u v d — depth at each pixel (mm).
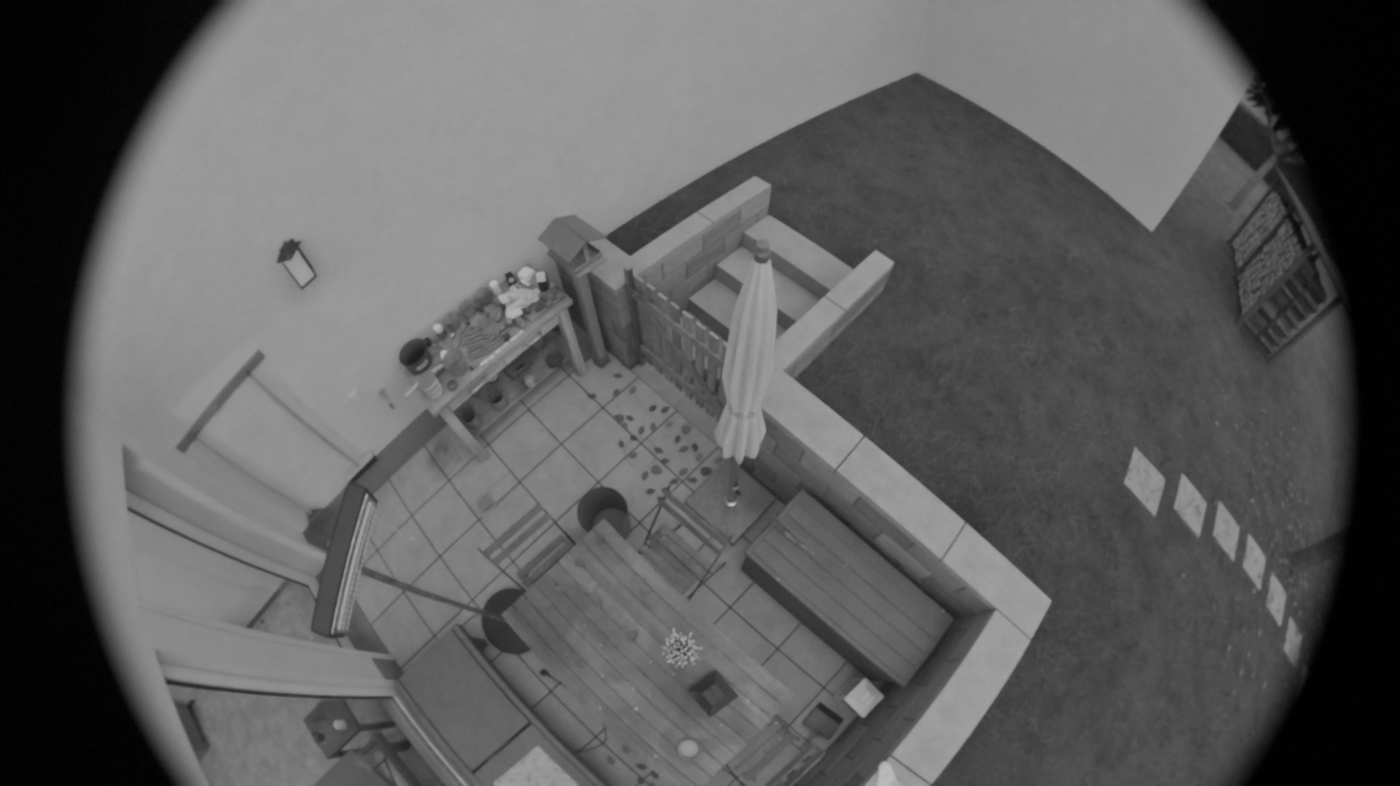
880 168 4208
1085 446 2996
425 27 1532
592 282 3204
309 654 1893
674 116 3258
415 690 2444
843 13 3559
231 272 1516
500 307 3039
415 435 3382
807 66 3861
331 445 2664
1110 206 4410
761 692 2227
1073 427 3061
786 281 3694
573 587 2430
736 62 3242
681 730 2143
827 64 4036
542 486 3420
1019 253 3823
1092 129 4160
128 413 1249
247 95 1077
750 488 3402
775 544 2712
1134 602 2443
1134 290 3796
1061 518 2760
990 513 2726
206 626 1220
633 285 3067
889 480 2547
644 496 3415
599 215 3459
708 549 3269
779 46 3405
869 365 3211
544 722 2492
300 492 2658
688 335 2944
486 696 2481
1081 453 2971
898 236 3780
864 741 2329
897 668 2406
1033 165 4593
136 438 1320
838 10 3482
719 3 2651
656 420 3666
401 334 2731
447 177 2280
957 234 3855
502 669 2848
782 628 3049
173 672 906
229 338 1684
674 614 2392
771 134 4294
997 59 4456
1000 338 3371
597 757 2633
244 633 1456
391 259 2334
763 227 3741
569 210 3197
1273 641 2105
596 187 3233
